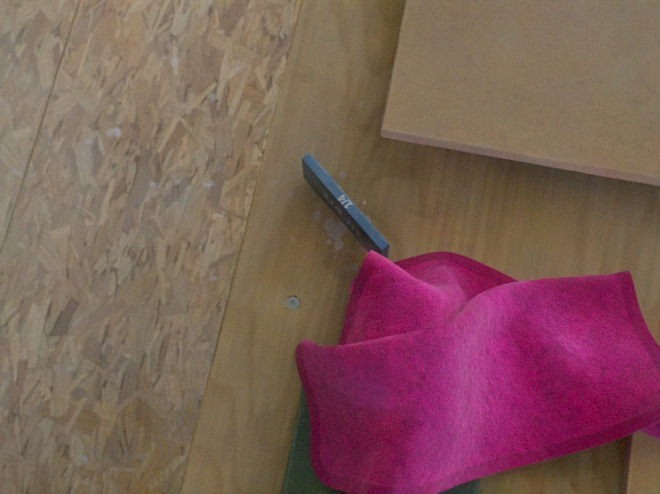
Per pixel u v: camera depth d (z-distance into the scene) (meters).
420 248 0.718
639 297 0.708
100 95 1.692
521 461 0.669
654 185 0.730
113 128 1.677
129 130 1.675
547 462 0.678
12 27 1.727
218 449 0.682
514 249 0.718
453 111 0.705
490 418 0.664
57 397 1.559
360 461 0.632
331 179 0.698
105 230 1.630
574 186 0.730
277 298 0.710
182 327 1.586
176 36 1.720
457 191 0.730
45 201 1.644
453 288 0.666
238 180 1.651
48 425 1.548
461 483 0.648
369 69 0.756
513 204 0.727
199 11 1.732
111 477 1.526
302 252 0.718
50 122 1.680
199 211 1.637
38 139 1.672
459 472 0.645
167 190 1.647
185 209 1.638
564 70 0.713
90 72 1.704
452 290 0.661
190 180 1.651
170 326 1.587
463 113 0.705
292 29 1.722
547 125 0.702
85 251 1.621
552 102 0.706
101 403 1.556
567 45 0.718
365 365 0.612
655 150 0.696
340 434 0.647
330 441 0.653
